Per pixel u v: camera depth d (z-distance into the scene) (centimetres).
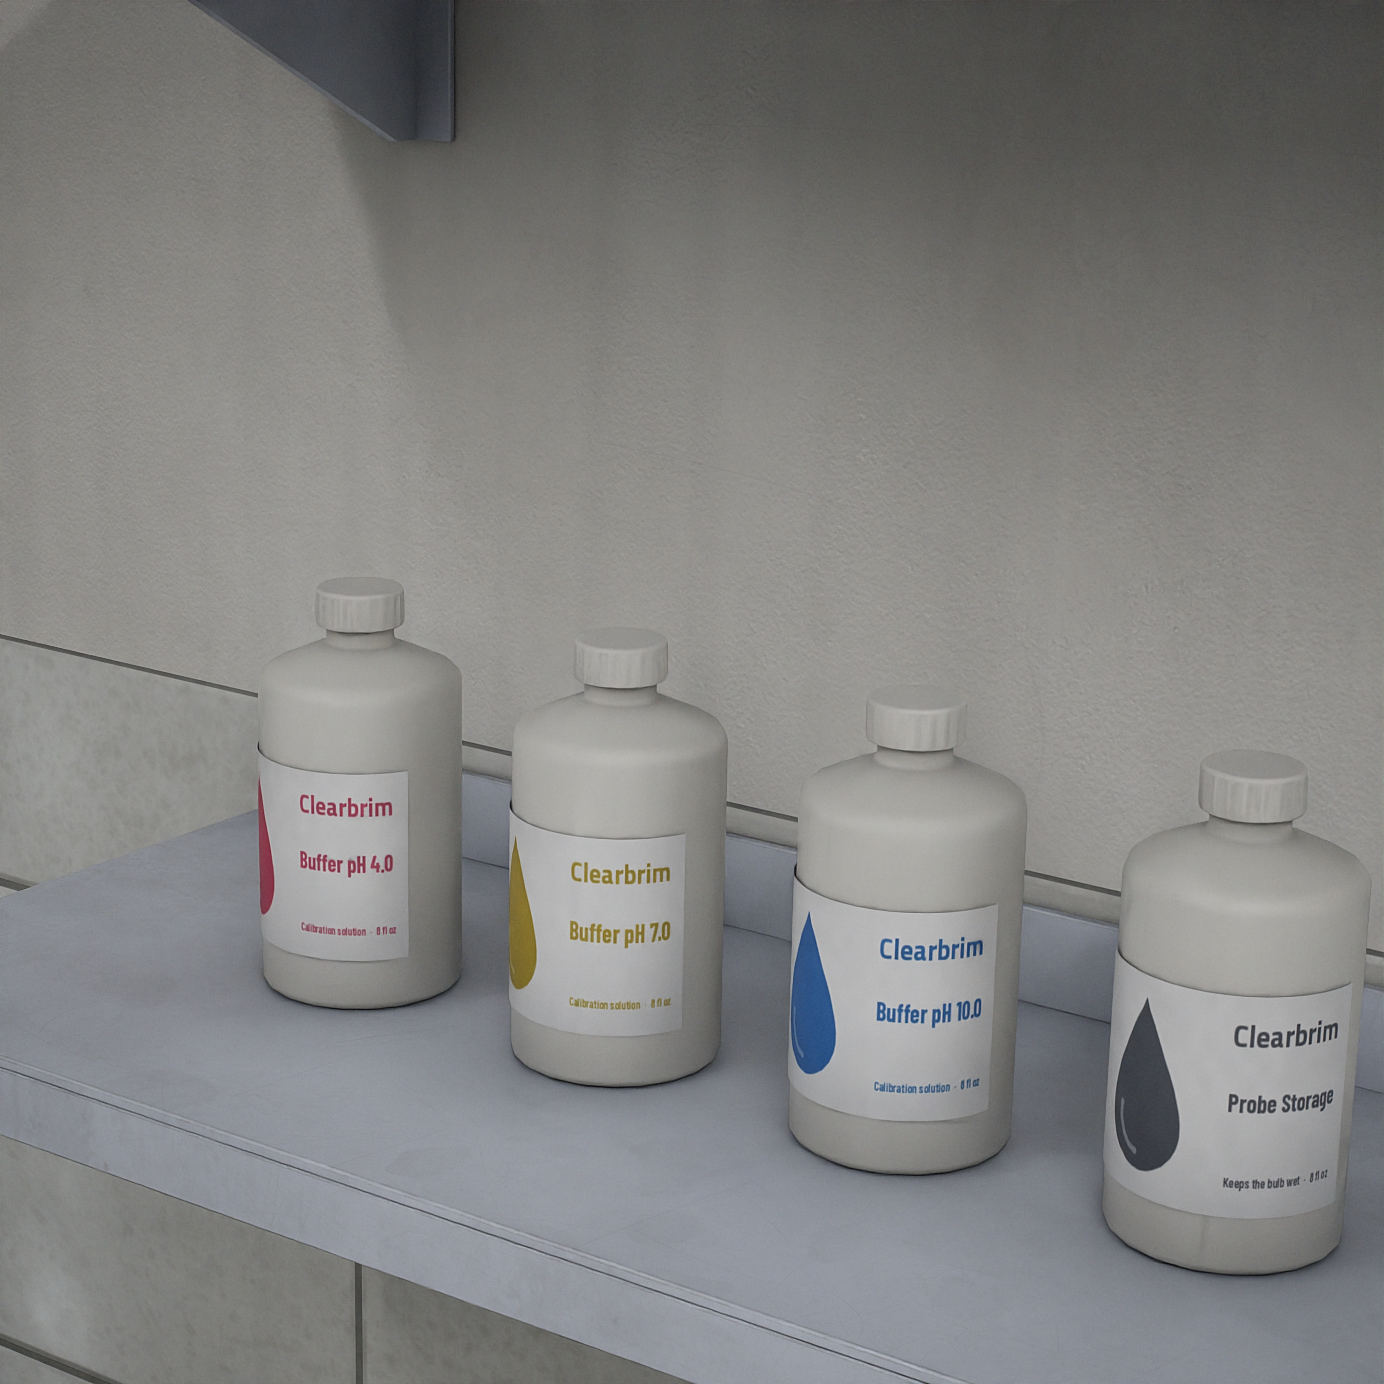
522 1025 85.9
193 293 106.2
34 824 116.8
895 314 90.1
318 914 89.3
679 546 96.4
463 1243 77.4
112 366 109.2
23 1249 122.6
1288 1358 70.6
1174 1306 73.0
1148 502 86.6
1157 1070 73.9
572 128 95.4
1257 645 85.5
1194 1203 74.1
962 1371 69.7
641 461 96.6
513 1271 76.6
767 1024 89.9
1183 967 72.9
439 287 99.8
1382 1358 70.7
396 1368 111.6
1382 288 81.2
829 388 91.9
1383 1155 81.7
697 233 93.5
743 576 95.2
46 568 113.4
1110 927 89.8
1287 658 85.1
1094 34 84.5
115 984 91.9
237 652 108.6
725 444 94.6
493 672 101.9
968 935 78.1
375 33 96.2
